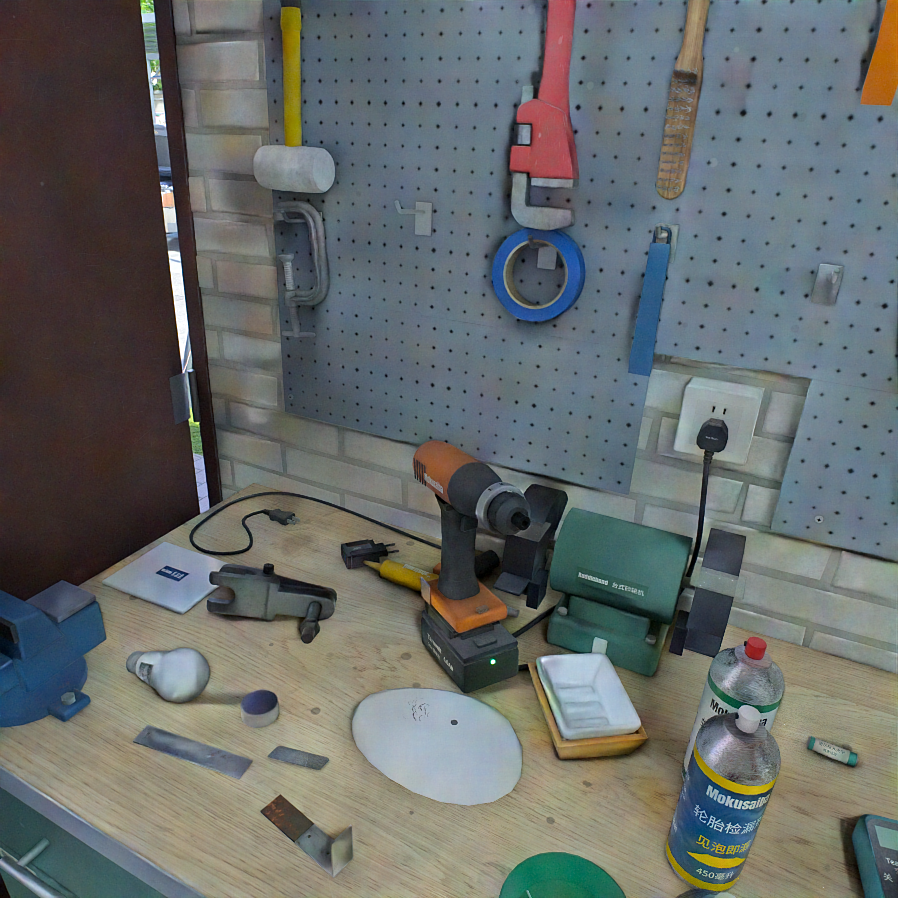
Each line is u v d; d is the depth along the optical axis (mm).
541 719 754
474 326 923
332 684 788
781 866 603
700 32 651
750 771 515
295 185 888
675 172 708
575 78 755
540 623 907
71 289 977
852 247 697
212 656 821
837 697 801
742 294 760
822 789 680
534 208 772
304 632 803
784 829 638
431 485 765
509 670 783
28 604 711
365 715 701
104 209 999
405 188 894
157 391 1172
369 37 841
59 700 729
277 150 885
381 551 1018
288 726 728
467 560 785
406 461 1089
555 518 864
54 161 911
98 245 1003
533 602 827
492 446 979
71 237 960
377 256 949
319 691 777
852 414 754
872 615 848
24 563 999
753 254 741
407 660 831
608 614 827
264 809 633
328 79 885
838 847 621
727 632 905
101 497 1107
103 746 691
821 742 718
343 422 1086
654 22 702
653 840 623
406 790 662
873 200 674
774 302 749
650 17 701
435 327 950
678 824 580
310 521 1122
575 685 773
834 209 692
